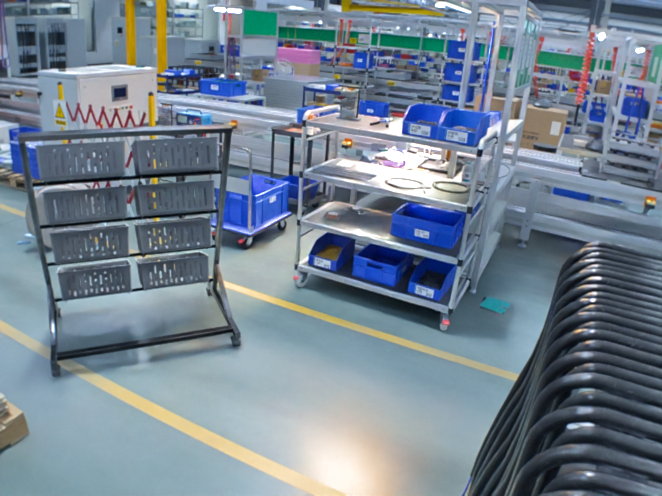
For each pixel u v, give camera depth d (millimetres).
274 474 2078
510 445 755
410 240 3238
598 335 595
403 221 3223
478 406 2565
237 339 2870
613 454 405
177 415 2352
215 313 3223
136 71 4890
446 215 3379
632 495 372
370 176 3316
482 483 801
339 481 2070
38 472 1942
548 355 633
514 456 593
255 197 4016
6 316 2968
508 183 4364
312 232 4602
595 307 661
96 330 2933
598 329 601
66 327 2930
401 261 3373
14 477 1899
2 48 7683
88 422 2245
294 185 4904
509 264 4255
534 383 711
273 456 2172
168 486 1968
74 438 2143
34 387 2417
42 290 3297
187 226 2832
